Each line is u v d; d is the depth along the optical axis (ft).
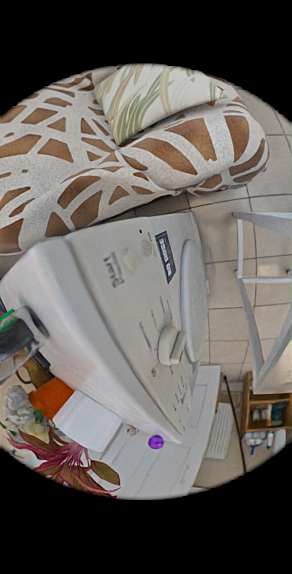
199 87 0.435
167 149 0.715
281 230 0.563
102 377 0.312
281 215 1.447
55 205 0.892
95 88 0.683
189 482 1.065
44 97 0.470
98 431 0.610
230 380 4.125
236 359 3.576
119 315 0.366
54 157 0.799
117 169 0.813
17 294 0.352
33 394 0.946
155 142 0.734
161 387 0.550
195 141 0.623
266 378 0.616
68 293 0.238
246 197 1.899
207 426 2.319
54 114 0.640
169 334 0.556
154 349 0.515
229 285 2.792
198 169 0.732
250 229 2.122
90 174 0.805
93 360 0.278
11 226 0.770
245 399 2.992
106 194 1.071
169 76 0.423
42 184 0.803
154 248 0.591
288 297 2.203
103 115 0.987
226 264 2.636
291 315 0.486
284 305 2.313
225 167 0.649
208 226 2.472
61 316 0.236
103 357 0.291
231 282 2.744
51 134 0.712
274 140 1.069
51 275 0.213
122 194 1.089
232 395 3.687
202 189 0.970
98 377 0.331
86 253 0.290
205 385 3.547
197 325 1.234
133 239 0.455
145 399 0.416
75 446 0.549
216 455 1.859
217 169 0.678
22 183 0.694
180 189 1.047
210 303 3.186
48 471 0.276
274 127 0.908
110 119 0.881
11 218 0.734
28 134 0.574
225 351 3.623
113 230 0.371
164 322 0.618
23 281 0.262
